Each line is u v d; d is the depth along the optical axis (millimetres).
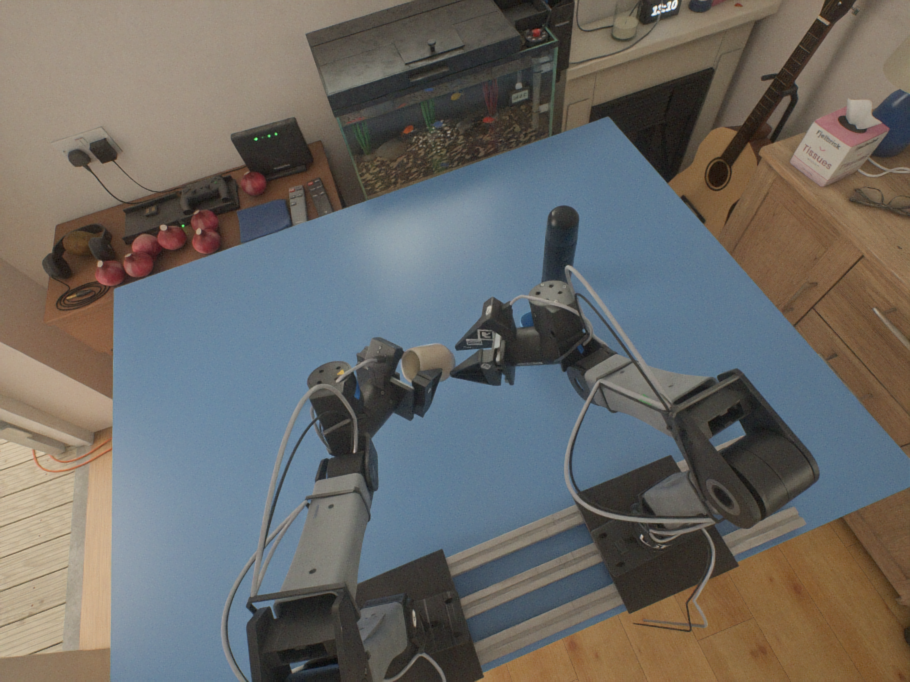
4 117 1266
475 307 1065
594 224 1141
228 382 1043
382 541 848
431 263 1140
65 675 1301
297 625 401
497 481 876
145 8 1177
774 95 1449
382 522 864
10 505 1901
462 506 861
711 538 759
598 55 1475
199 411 1017
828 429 854
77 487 1903
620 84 1625
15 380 1621
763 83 1709
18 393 1677
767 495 409
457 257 1140
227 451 965
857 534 1461
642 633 1462
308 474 923
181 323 1137
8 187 1412
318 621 401
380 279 1134
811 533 1540
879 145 1205
